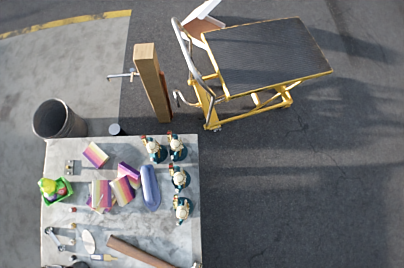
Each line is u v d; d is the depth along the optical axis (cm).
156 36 192.4
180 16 199.2
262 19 199.1
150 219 70.2
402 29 207.1
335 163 160.9
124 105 174.0
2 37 200.4
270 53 113.3
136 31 194.5
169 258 66.9
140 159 75.5
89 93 177.2
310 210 151.7
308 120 170.6
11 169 159.7
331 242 144.6
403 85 182.6
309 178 158.1
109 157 75.3
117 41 191.5
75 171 74.3
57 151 76.2
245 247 145.6
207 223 150.4
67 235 68.3
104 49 189.3
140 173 67.9
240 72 109.8
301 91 177.6
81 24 199.0
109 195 64.7
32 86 180.5
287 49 114.2
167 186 73.1
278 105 157.7
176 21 97.2
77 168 74.6
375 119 171.3
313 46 115.3
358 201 152.3
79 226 69.2
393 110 174.2
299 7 205.9
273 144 165.3
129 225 69.6
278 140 166.1
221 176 159.1
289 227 148.8
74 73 182.9
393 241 141.7
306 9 205.4
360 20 205.4
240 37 115.9
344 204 152.1
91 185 67.3
